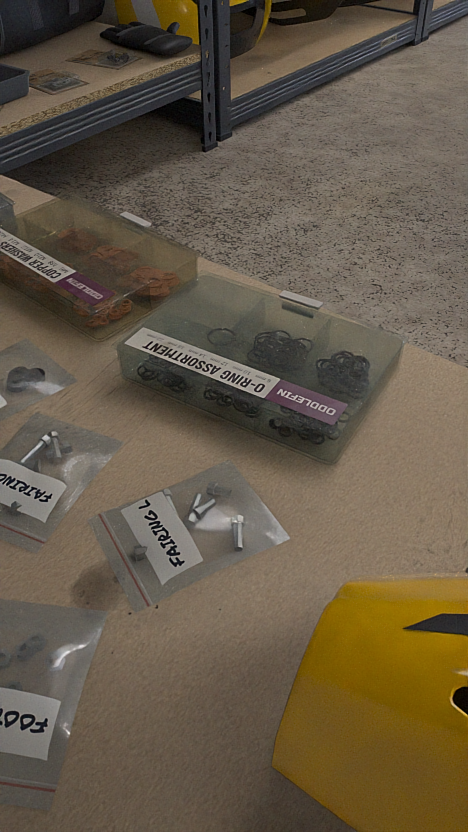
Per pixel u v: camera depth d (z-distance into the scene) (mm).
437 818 274
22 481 495
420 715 289
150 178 1323
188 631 422
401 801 282
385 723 294
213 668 404
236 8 1541
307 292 1031
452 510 488
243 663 406
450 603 335
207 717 383
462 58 1847
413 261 1092
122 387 588
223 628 423
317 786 301
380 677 305
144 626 425
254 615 429
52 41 1343
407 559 458
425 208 1222
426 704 291
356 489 503
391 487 504
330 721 306
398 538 471
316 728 309
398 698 296
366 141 1442
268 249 1123
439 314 986
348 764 297
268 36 1769
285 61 1616
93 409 568
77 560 460
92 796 354
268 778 360
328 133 1475
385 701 298
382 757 290
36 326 654
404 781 283
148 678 400
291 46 1703
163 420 558
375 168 1344
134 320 659
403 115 1547
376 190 1275
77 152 1417
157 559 448
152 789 356
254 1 1583
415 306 1002
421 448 532
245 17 1908
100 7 1396
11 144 1050
